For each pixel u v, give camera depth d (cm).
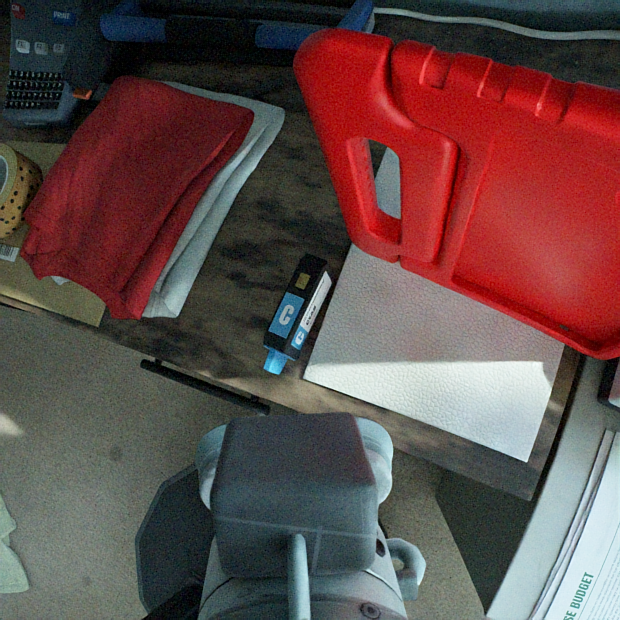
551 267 26.2
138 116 43.0
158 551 98.5
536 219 21.5
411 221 27.3
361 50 13.7
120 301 45.0
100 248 43.8
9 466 138.8
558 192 17.9
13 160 42.8
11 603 141.6
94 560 131.9
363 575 9.8
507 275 31.5
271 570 9.1
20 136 49.1
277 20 36.1
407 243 31.5
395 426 40.0
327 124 19.5
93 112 43.8
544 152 15.7
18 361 136.9
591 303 27.7
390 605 9.5
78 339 131.1
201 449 18.6
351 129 19.0
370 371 39.9
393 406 39.6
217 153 41.0
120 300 45.0
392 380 39.5
